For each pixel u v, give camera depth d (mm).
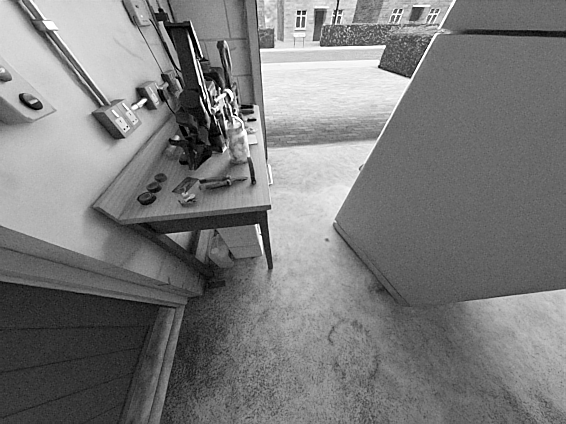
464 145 510
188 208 514
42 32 370
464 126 496
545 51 346
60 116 391
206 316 984
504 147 441
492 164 471
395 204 797
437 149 575
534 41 353
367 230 1036
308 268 1171
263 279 1125
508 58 389
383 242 949
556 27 328
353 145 2341
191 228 625
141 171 600
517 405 735
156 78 800
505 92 410
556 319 948
